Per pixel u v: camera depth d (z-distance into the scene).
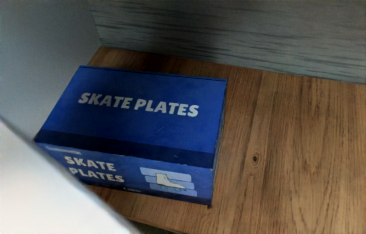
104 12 0.919
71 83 0.674
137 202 0.648
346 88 0.812
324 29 0.756
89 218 0.058
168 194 0.633
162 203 0.643
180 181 0.576
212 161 0.526
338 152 0.692
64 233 0.056
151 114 0.602
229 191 0.650
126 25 0.932
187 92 0.633
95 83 0.668
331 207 0.614
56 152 0.592
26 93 0.734
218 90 0.630
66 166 0.632
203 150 0.541
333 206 0.615
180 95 0.629
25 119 0.746
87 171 0.629
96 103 0.630
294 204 0.623
